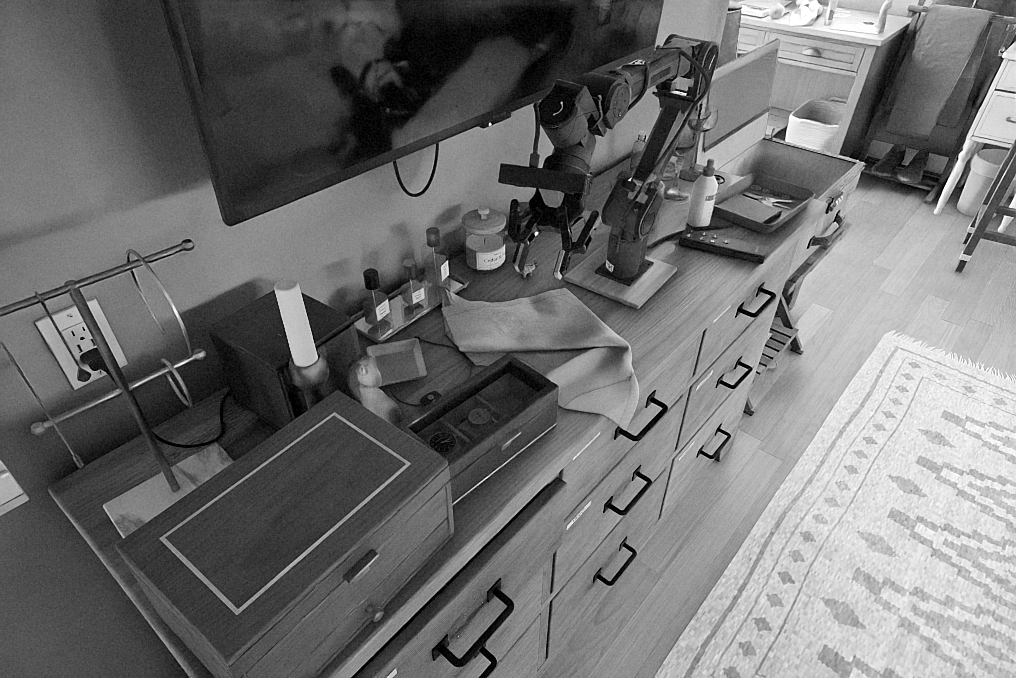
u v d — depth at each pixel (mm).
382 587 726
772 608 1657
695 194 1402
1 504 717
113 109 782
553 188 858
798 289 2546
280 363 855
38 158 747
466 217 1260
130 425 971
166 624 738
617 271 1251
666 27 1655
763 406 2222
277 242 1031
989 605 1676
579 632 1609
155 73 800
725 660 1556
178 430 964
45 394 861
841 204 1980
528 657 1310
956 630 1623
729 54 2166
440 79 921
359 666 727
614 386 1036
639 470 1358
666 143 1167
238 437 954
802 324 2579
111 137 793
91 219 813
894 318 2614
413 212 1235
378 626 736
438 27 875
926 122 3228
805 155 2109
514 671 1276
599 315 1190
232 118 714
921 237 3107
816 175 2113
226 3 655
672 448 1518
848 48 3147
